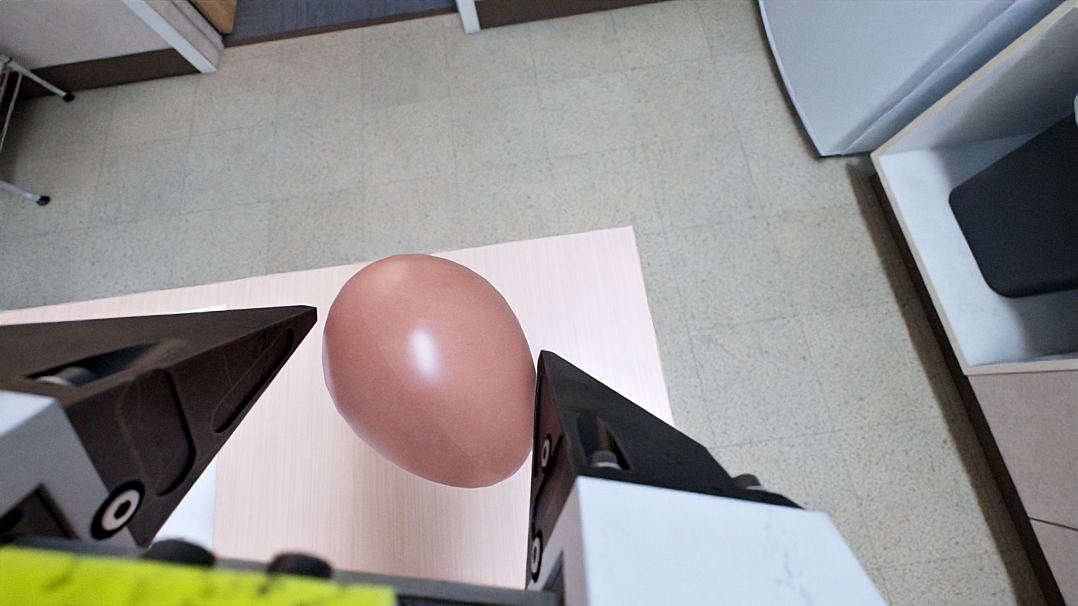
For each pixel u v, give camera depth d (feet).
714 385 3.290
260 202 4.005
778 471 3.089
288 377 1.080
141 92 4.485
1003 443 2.612
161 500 0.224
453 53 4.407
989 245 2.841
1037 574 2.803
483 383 0.318
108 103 4.465
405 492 0.985
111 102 4.467
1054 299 2.856
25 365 0.181
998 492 2.973
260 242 3.879
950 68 2.719
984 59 2.678
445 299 0.325
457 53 4.404
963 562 2.864
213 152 4.205
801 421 3.179
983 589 2.814
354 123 4.214
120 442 0.189
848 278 3.479
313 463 1.015
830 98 3.388
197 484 1.015
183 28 4.118
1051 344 2.773
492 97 4.214
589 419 0.264
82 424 0.169
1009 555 2.862
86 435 0.172
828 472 3.069
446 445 0.313
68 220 4.064
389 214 3.891
